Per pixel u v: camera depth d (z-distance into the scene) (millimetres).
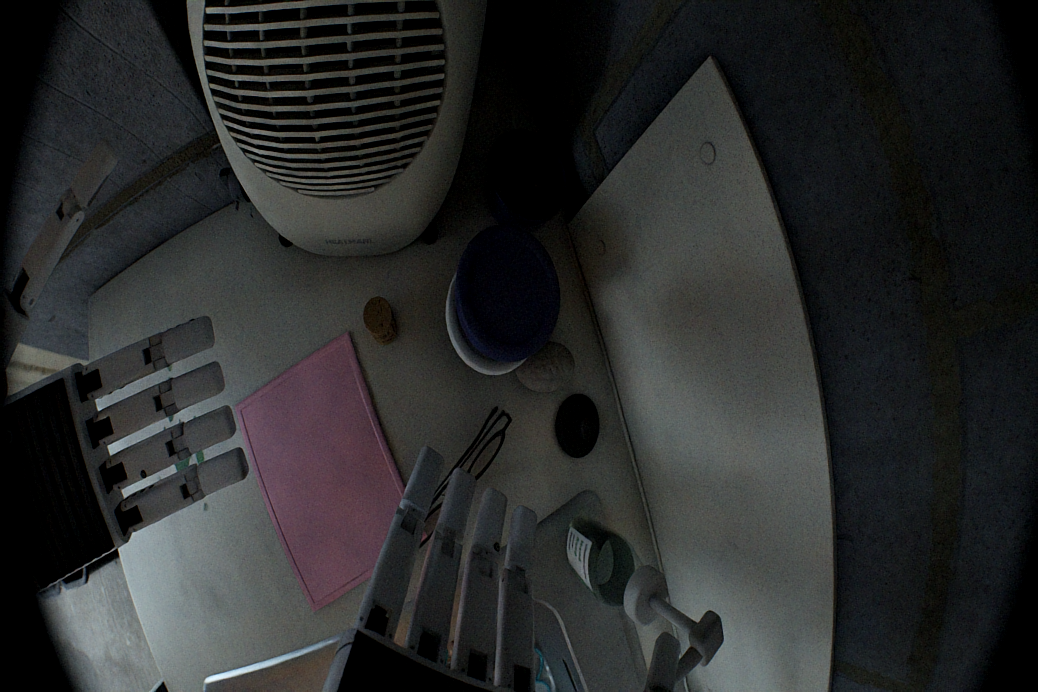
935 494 70
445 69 153
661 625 312
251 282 215
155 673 392
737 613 215
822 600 133
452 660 91
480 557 129
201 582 149
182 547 146
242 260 213
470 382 281
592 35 238
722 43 144
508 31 348
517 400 294
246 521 182
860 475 117
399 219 232
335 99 128
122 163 96
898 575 87
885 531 99
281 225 200
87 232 92
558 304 210
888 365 98
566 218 350
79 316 118
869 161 89
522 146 315
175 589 133
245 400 199
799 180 129
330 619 196
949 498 61
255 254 220
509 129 342
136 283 156
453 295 231
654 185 219
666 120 191
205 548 158
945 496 63
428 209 238
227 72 95
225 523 172
